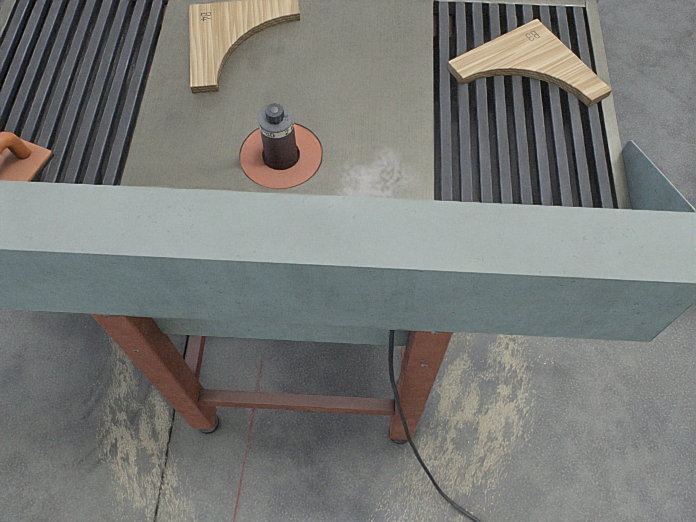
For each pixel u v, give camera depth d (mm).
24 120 1179
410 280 806
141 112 1111
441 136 1089
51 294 905
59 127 1200
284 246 793
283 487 1708
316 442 1762
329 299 869
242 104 1119
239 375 1849
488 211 816
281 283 833
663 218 812
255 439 1766
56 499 1693
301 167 1059
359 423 1786
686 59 2411
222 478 1719
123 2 1234
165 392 1429
